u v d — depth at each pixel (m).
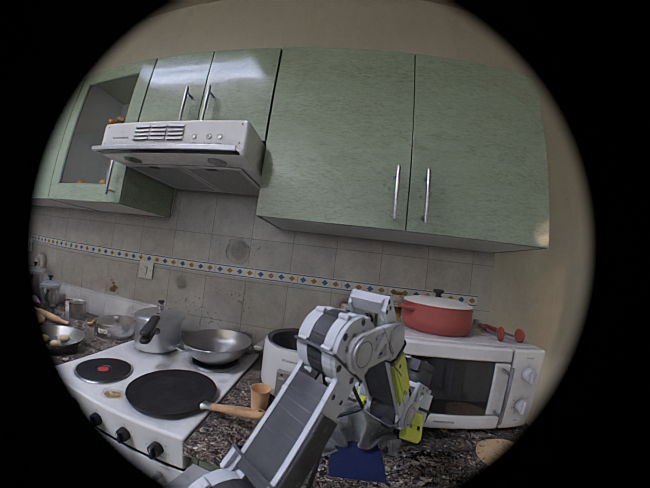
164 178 0.986
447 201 0.753
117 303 1.201
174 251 1.183
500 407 0.611
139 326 0.899
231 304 1.133
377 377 0.381
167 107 0.888
